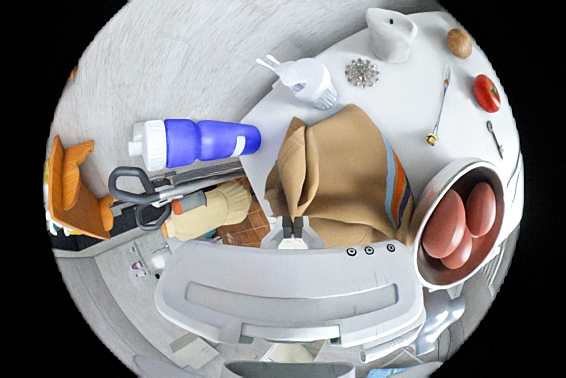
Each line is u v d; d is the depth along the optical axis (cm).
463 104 7.2
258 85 34.9
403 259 7.5
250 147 27.5
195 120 35.5
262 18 14.1
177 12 5.6
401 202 16.2
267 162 30.3
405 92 13.5
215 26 12.3
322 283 7.4
